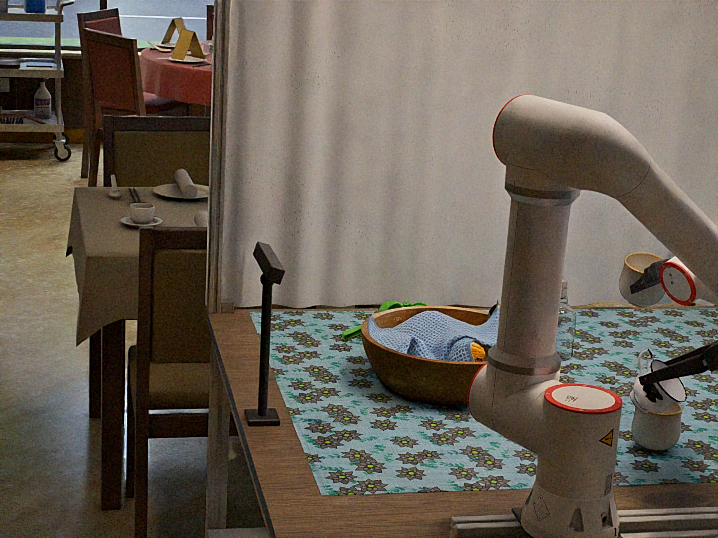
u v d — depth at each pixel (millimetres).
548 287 2112
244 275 3229
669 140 3340
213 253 3150
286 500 2274
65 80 8677
